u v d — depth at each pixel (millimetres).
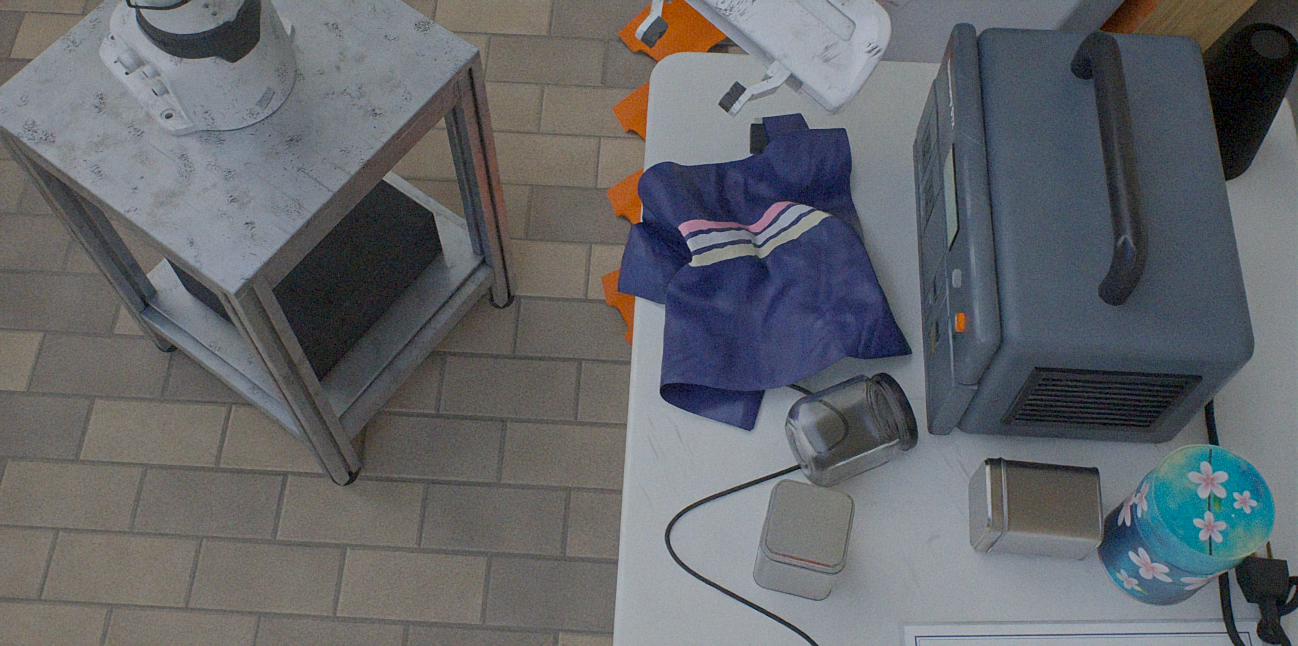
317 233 1388
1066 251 946
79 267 1997
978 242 950
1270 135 1219
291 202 1363
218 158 1388
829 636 999
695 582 1019
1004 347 927
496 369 1918
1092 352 919
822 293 1089
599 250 2014
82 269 1995
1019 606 1010
